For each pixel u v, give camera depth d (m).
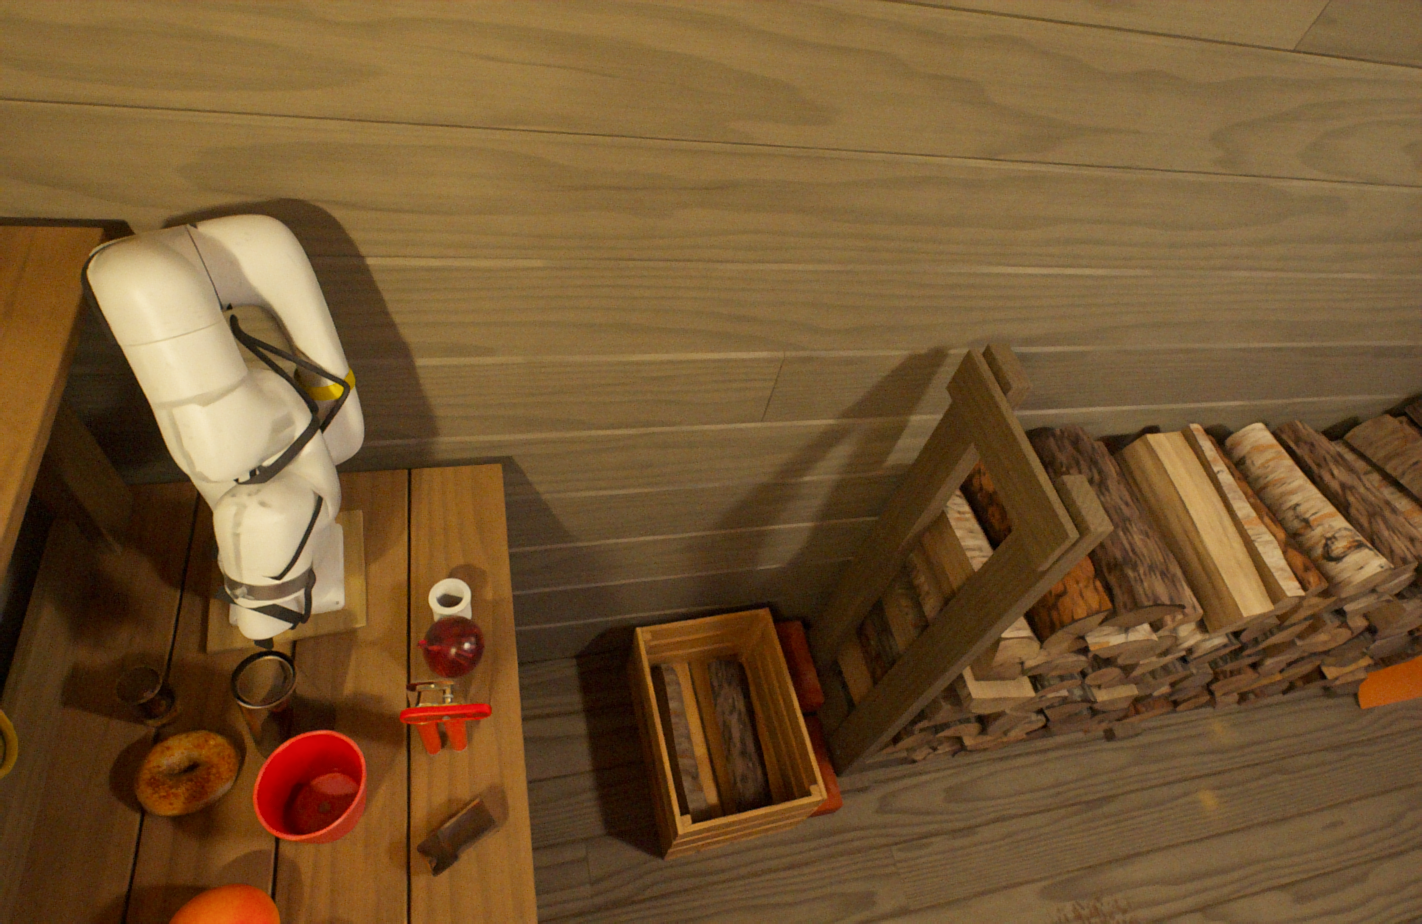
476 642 0.984
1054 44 0.906
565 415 1.234
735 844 1.787
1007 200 1.080
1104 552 1.368
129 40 0.700
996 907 1.822
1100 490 1.437
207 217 0.847
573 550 1.563
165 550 1.036
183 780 0.861
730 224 1.009
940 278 1.174
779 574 1.855
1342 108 1.080
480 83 0.798
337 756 0.891
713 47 0.821
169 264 0.646
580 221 0.956
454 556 1.114
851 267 1.120
